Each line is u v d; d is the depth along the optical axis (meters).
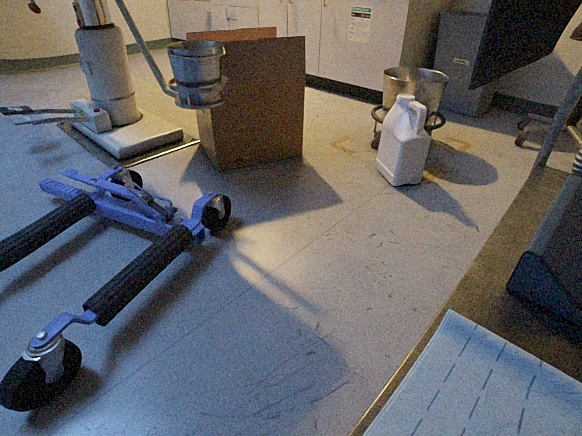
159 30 3.646
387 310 0.895
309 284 0.963
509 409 0.449
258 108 1.414
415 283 0.973
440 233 1.160
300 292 0.939
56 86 2.570
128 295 0.798
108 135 1.606
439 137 1.828
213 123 1.366
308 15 2.281
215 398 0.702
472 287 0.632
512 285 0.614
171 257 0.914
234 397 0.705
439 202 1.315
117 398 0.692
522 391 0.468
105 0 1.467
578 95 0.910
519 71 2.093
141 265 0.846
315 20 2.261
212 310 0.886
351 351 0.797
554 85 2.003
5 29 2.773
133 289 0.812
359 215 1.238
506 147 1.748
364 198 1.331
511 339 0.538
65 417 0.662
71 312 0.867
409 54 2.046
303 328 0.846
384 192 1.369
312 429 0.655
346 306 0.903
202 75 1.073
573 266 0.598
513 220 0.805
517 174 1.512
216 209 1.117
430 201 1.320
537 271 0.570
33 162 1.541
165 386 0.719
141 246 1.084
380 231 1.164
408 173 1.371
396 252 1.079
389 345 0.811
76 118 1.563
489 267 0.675
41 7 2.857
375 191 1.374
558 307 0.568
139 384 0.720
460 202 1.318
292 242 1.109
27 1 2.800
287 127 1.519
